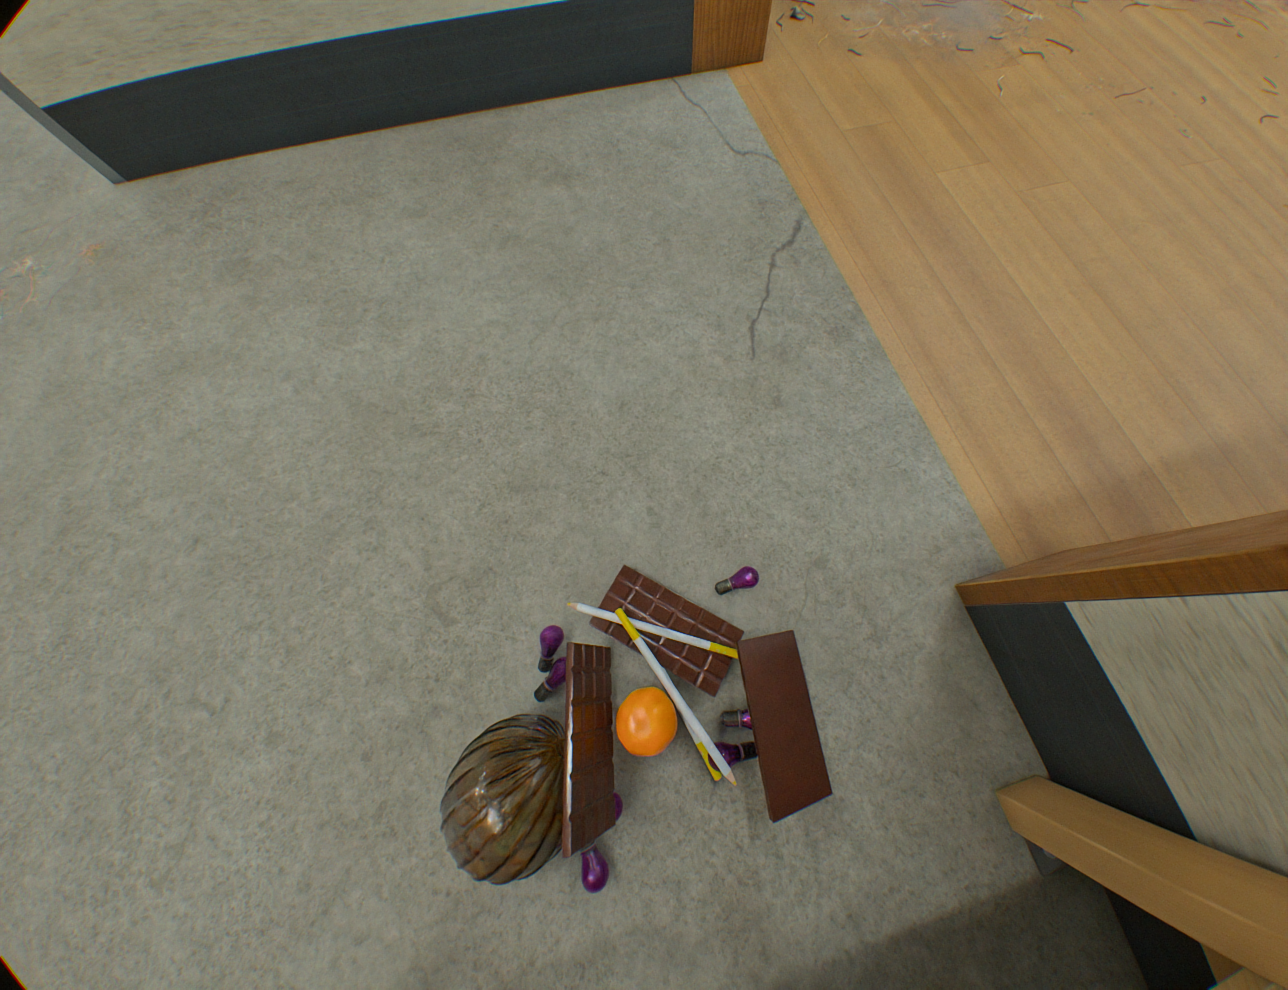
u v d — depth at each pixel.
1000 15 0.827
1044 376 0.541
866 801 0.387
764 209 0.643
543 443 0.511
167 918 0.359
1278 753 0.224
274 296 0.589
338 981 0.346
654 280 0.596
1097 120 0.716
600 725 0.374
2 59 0.491
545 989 0.344
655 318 0.574
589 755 0.346
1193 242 0.620
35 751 0.401
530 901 0.364
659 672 0.394
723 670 0.415
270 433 0.517
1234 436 0.512
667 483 0.493
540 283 0.595
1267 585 0.214
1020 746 0.402
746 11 0.696
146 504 0.487
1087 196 0.652
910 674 0.423
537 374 0.544
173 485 0.494
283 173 0.674
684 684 0.421
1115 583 0.290
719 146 0.692
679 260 0.609
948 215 0.638
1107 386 0.536
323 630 0.439
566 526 0.476
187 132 0.640
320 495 0.489
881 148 0.689
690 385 0.538
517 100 0.724
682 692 0.418
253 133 0.665
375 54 0.622
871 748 0.402
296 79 0.623
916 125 0.709
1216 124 0.718
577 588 0.453
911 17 0.822
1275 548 0.208
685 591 0.451
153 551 0.468
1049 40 0.796
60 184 0.674
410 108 0.693
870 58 0.774
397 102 0.682
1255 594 0.219
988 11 0.832
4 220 0.650
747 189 0.658
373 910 0.362
